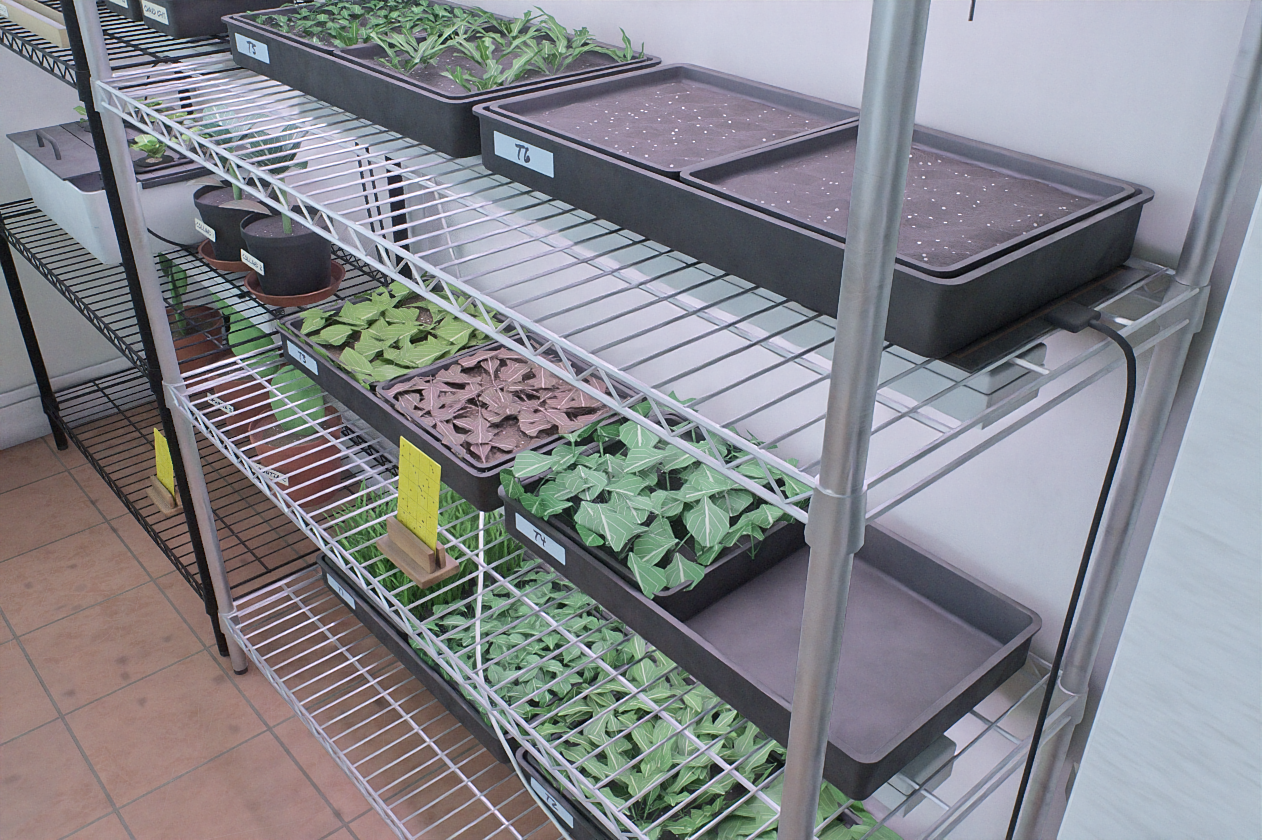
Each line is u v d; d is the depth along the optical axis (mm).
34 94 2287
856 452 602
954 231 814
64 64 1461
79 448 2318
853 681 1097
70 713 1829
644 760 1433
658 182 879
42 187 2111
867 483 628
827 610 660
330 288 1848
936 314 726
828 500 618
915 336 744
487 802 1516
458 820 1652
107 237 1947
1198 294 864
